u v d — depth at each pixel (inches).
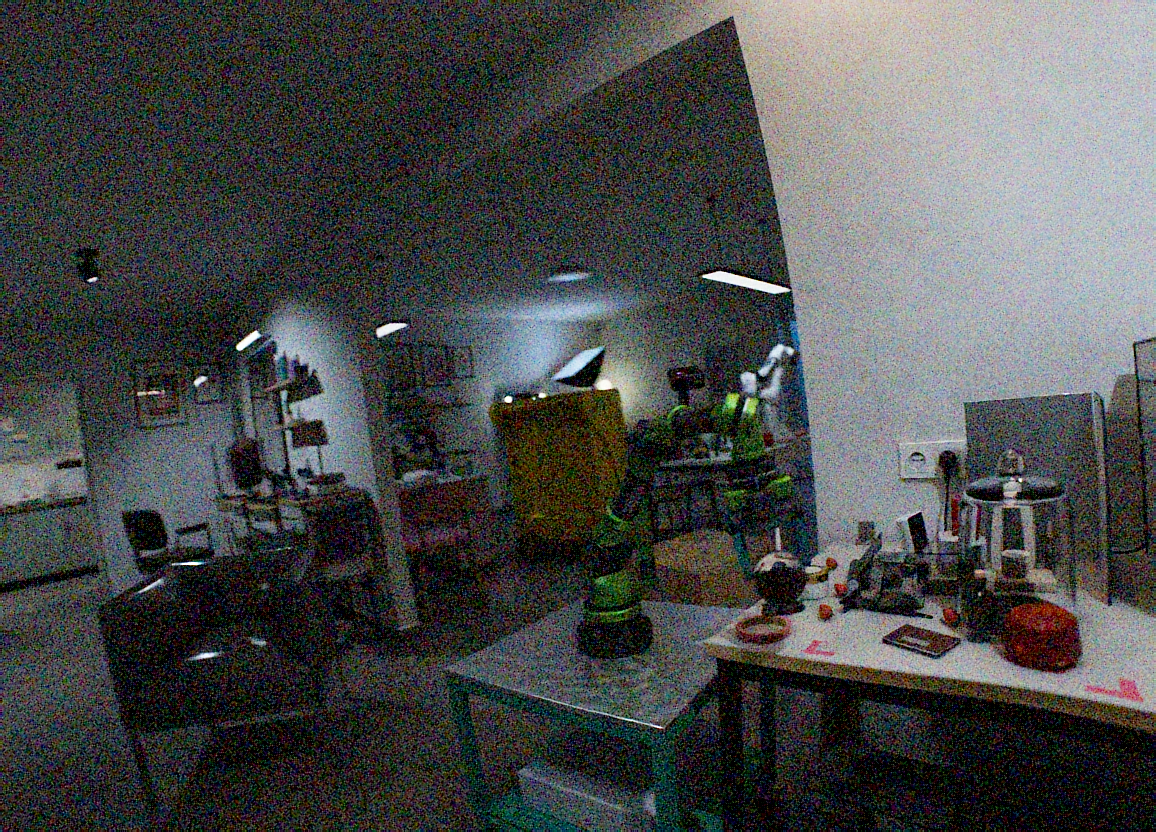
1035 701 20.95
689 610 54.97
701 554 88.28
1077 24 32.93
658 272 227.21
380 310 232.79
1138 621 24.45
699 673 41.13
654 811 40.25
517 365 297.65
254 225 118.45
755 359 276.12
